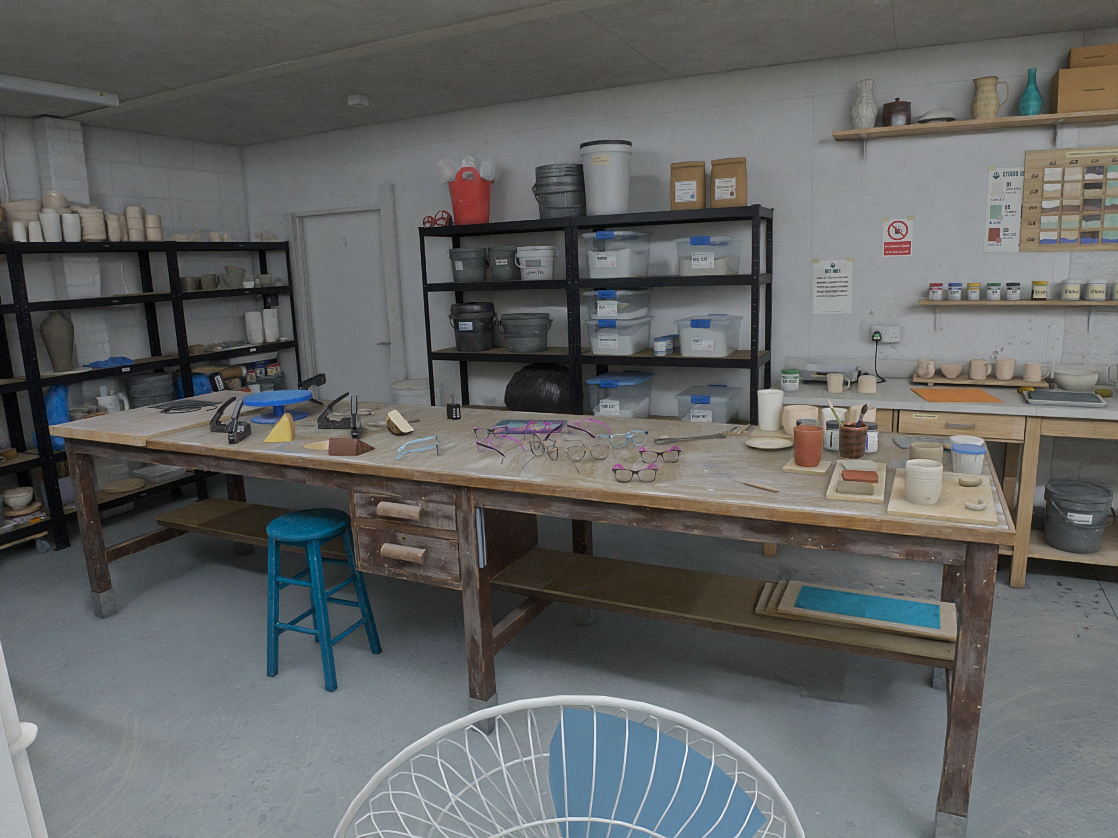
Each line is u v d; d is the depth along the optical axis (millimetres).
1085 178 3466
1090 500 3181
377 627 3225
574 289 4314
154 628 3261
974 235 3747
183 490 5432
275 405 3116
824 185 4020
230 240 5292
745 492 1983
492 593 3531
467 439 2725
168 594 3619
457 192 4611
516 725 2492
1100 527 3211
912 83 3733
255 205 5878
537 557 3025
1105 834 1859
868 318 4055
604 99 4466
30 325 4050
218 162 5644
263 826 2044
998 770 2141
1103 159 3423
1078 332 3623
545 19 3145
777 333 4289
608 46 3579
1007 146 3602
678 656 2896
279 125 5107
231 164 5755
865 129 3690
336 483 2524
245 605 3477
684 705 2569
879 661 2785
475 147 4913
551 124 4647
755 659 2848
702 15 3152
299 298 5845
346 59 3605
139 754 2370
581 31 3330
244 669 2899
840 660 2808
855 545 1799
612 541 4140
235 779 2246
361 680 2802
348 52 3450
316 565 2687
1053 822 1919
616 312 4254
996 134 3613
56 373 4260
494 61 3771
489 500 2255
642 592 2664
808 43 3601
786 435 2550
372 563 2522
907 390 3646
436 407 3383
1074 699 2461
